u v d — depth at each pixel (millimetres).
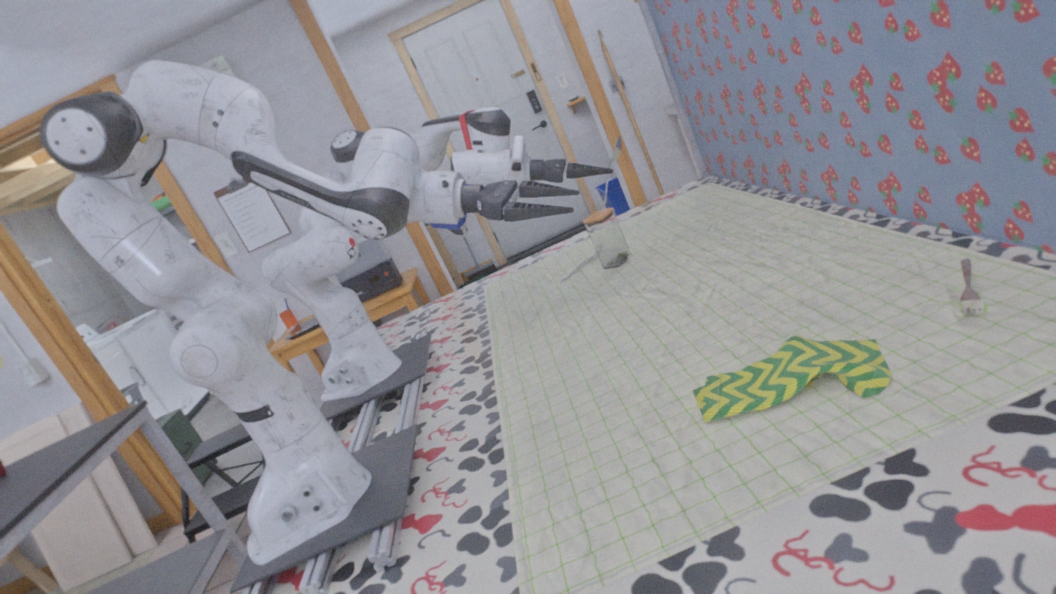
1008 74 834
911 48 984
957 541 562
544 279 1873
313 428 1018
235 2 2598
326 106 2896
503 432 1116
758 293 1184
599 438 966
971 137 947
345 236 1457
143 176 982
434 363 1613
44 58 2242
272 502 992
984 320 826
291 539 994
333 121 2916
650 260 1620
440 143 1597
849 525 628
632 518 772
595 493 848
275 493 994
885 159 1176
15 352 3049
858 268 1104
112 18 2181
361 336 1530
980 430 665
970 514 581
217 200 2951
